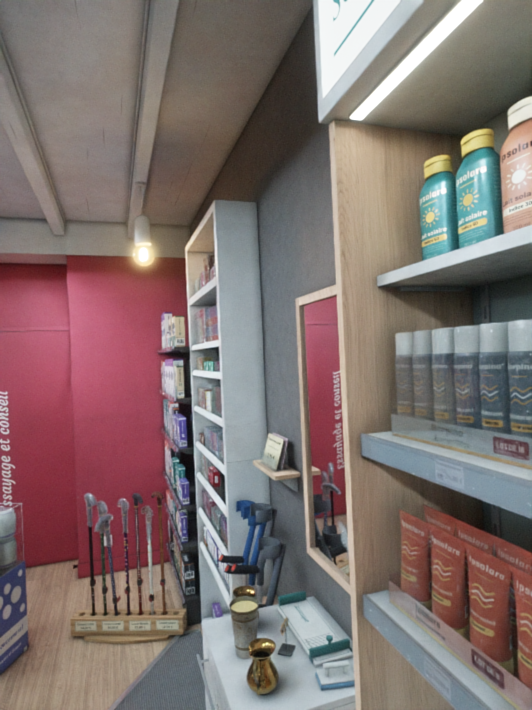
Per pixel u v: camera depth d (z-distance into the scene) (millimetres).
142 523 3869
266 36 1685
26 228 3626
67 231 3720
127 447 3844
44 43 1670
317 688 1249
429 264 669
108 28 1609
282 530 2039
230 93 2038
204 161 2728
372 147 807
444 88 706
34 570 3883
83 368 3749
